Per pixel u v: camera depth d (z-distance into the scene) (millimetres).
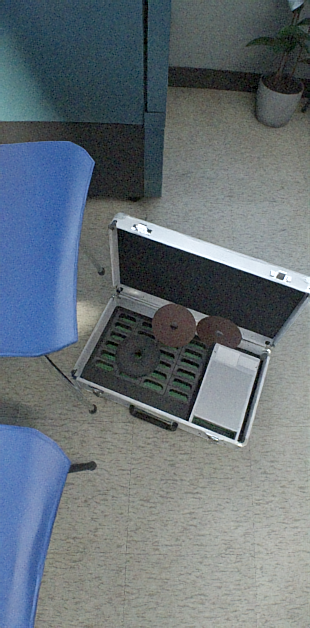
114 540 808
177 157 1411
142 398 928
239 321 937
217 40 1444
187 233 1237
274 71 1458
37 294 583
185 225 1253
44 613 725
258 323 914
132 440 917
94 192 1208
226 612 745
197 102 1591
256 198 1329
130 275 953
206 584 773
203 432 861
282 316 855
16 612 392
